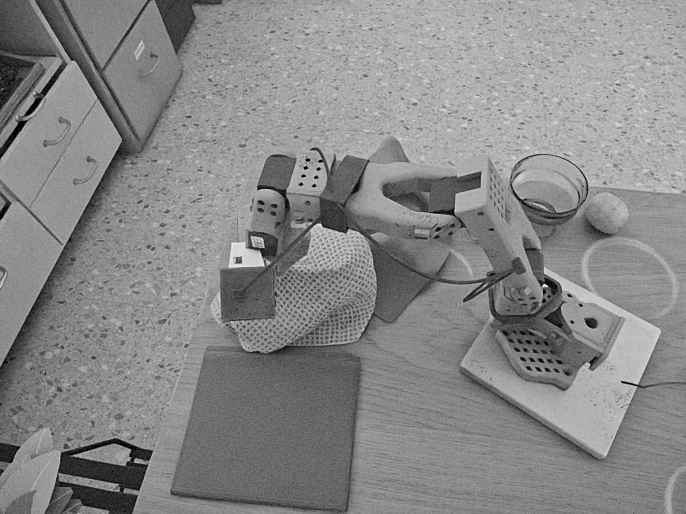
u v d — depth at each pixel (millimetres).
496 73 2021
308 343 560
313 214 382
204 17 2324
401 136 1854
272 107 1970
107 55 1588
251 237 408
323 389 528
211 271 1577
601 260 603
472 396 523
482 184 354
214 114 1964
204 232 1659
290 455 494
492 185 361
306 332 546
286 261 470
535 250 447
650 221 631
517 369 512
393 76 2038
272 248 418
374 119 1909
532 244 442
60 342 1467
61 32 1444
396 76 2037
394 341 560
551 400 500
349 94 1991
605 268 597
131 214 1714
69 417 1347
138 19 1735
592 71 2005
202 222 1682
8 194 1327
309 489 476
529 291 413
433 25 2212
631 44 2088
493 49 2105
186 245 1634
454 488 477
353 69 2072
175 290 1545
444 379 534
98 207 1737
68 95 1486
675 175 1702
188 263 1596
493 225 359
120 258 1618
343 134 1873
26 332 1489
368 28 2220
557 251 613
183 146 1877
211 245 1630
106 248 1642
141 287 1556
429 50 2118
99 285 1567
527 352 515
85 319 1505
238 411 520
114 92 1651
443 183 383
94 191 1778
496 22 2205
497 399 520
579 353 478
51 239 1481
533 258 441
